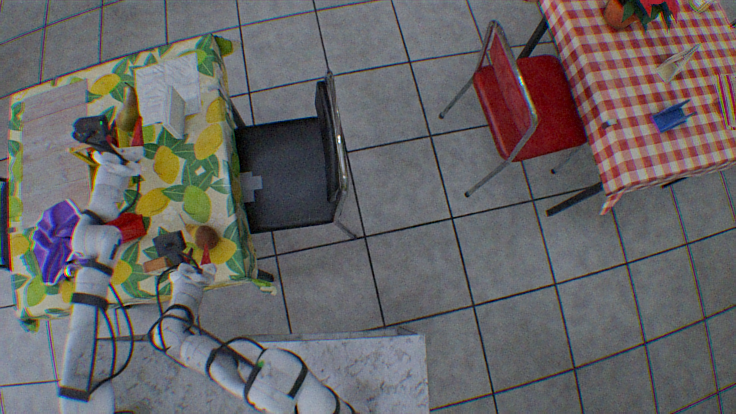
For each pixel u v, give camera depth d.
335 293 2.007
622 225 2.083
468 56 2.262
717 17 1.508
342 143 1.274
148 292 1.262
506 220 2.083
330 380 1.368
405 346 1.393
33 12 2.333
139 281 1.268
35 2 2.350
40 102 1.388
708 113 1.410
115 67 1.417
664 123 1.388
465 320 1.986
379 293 2.009
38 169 1.336
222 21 2.296
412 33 2.286
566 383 1.924
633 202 2.109
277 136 1.676
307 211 1.618
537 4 2.344
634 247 2.060
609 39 1.461
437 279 2.024
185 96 1.392
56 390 1.880
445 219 2.082
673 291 2.014
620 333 1.972
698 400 1.892
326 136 1.360
